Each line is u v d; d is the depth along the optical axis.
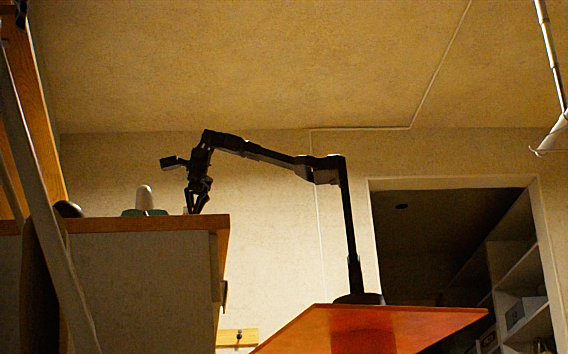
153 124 4.260
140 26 3.529
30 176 0.728
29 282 0.761
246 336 4.012
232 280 4.115
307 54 3.876
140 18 3.480
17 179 2.378
